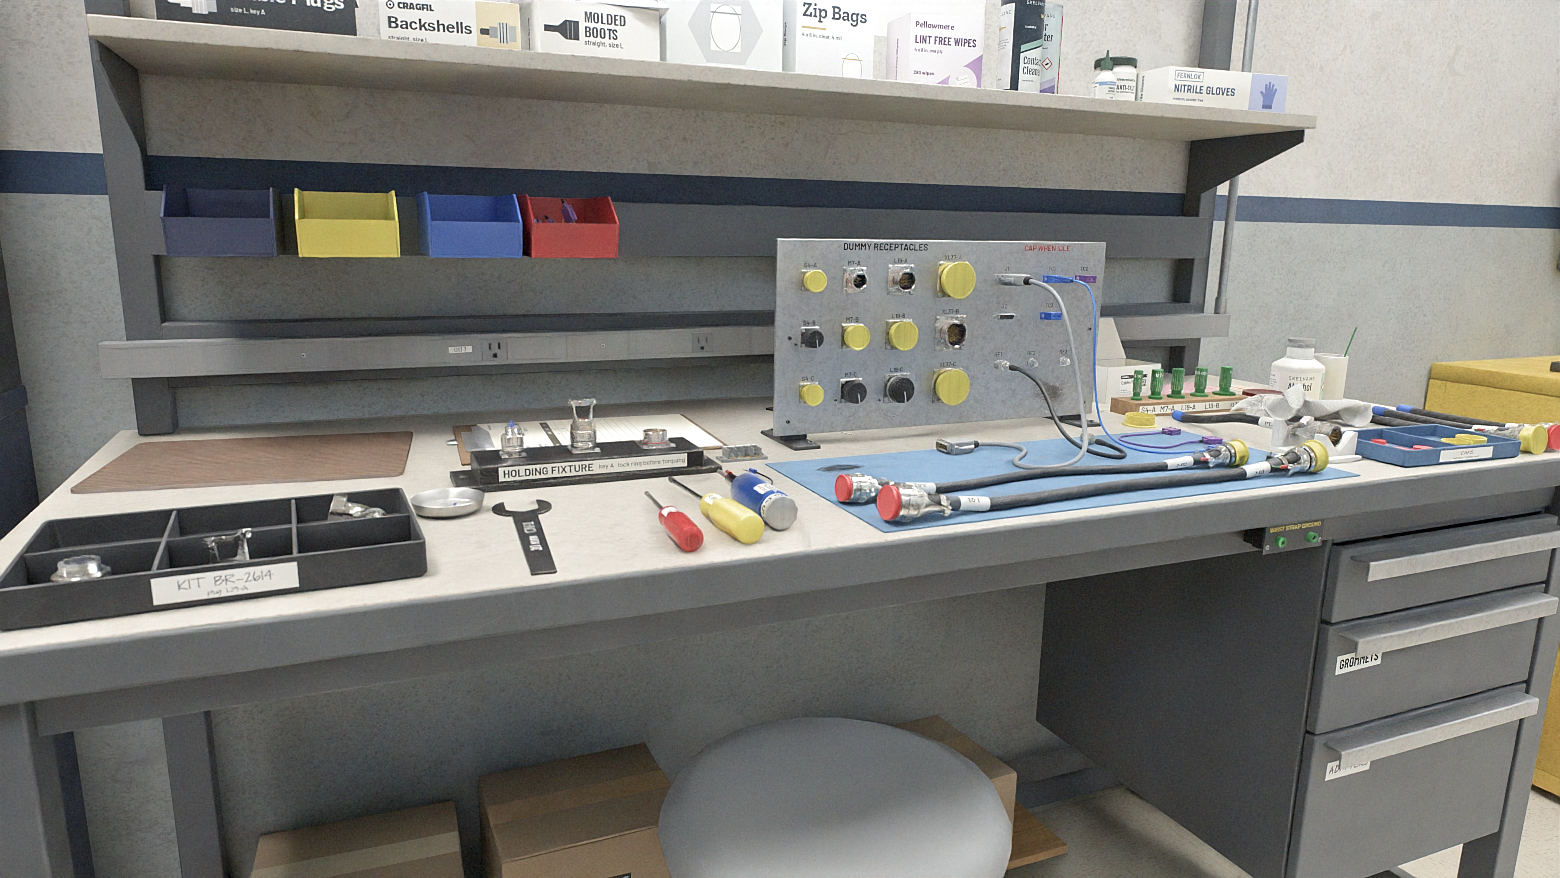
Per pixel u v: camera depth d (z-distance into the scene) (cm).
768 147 154.0
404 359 130.5
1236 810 132.9
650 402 153.2
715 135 150.3
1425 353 225.1
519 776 147.4
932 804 100.3
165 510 82.2
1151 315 181.8
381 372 132.8
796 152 156.0
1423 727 126.0
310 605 69.8
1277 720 125.8
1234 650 131.3
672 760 169.2
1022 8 144.6
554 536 86.1
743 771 105.8
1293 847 125.1
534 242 118.0
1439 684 129.0
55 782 70.6
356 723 146.8
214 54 105.4
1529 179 227.2
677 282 152.6
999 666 193.8
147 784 137.2
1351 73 198.9
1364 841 129.4
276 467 107.3
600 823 136.1
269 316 131.5
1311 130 197.8
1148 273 188.8
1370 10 197.6
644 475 106.2
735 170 152.7
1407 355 222.8
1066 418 141.8
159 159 123.2
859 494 96.0
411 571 75.1
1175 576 140.0
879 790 103.2
